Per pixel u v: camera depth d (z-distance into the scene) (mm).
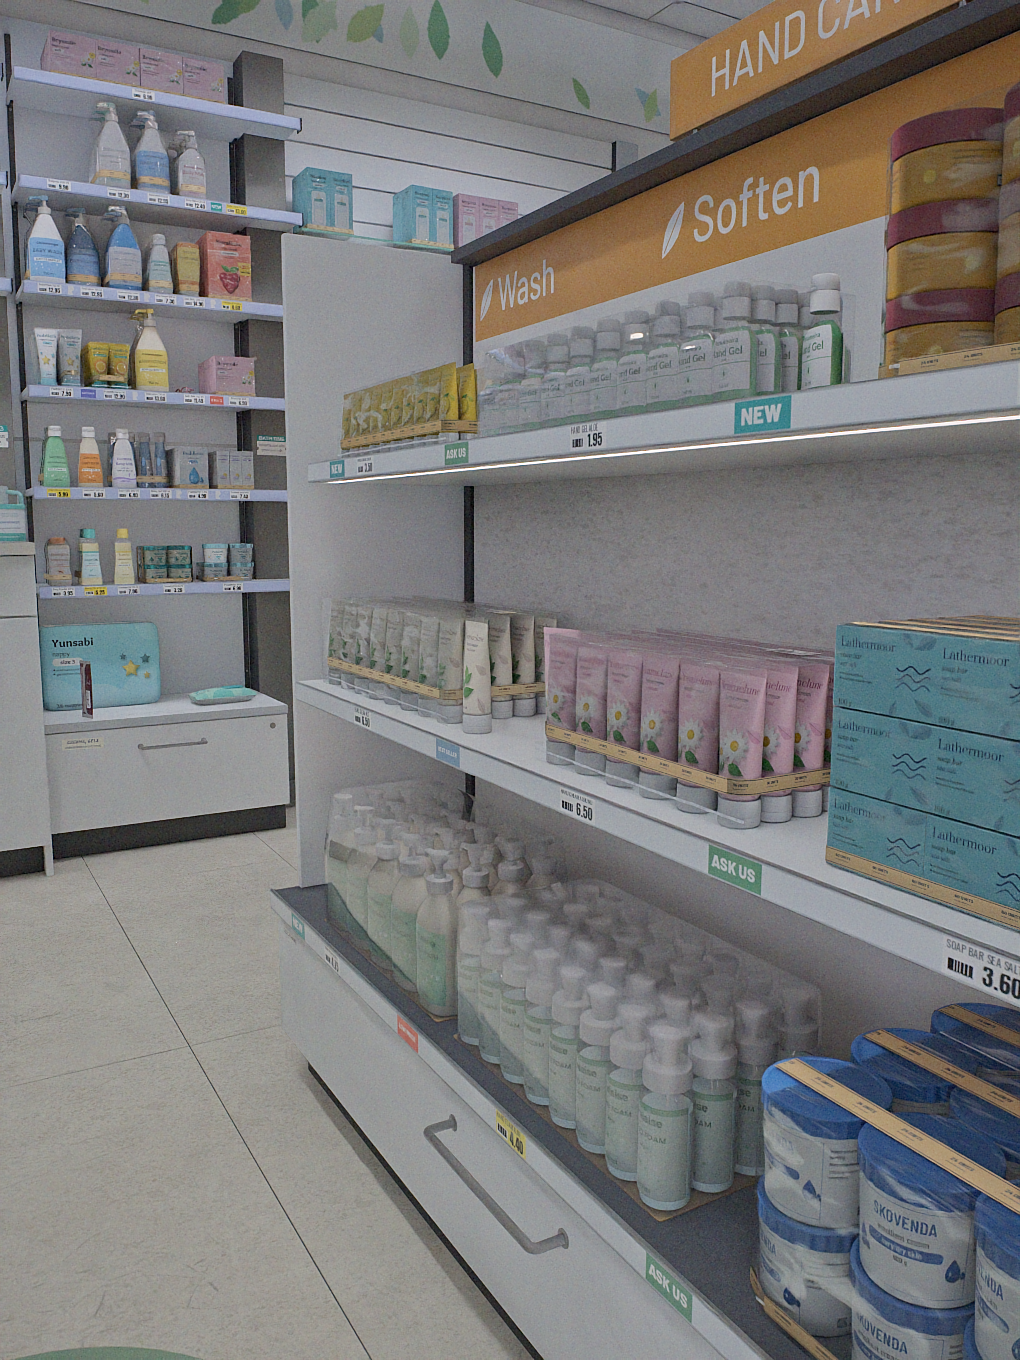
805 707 916
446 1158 1166
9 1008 2086
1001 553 983
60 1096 1763
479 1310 1282
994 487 984
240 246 3194
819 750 919
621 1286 952
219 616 3528
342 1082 1572
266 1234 1420
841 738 775
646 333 991
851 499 1133
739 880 831
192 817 3212
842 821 780
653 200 1383
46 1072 1841
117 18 3167
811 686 915
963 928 670
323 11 3468
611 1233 949
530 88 3879
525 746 1228
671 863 1449
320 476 1660
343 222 3353
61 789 2966
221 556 3287
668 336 965
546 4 3876
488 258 1759
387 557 1825
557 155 3941
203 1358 1201
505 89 3829
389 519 1819
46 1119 1693
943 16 943
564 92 3951
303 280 1695
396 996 1399
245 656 3583
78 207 3096
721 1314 823
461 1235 1245
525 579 1733
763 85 1228
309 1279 1334
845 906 737
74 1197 1494
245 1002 2125
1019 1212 661
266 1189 1519
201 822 3228
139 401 3080
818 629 1188
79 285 2961
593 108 4021
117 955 2353
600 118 4044
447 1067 1229
